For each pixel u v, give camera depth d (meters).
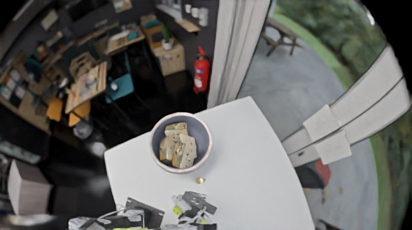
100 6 1.246
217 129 0.711
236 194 0.602
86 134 1.634
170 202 0.597
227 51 0.835
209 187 0.617
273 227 0.535
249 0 0.400
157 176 0.637
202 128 0.621
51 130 1.807
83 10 1.082
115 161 0.664
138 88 1.964
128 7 1.625
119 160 0.666
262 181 0.616
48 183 1.355
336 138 0.366
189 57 1.646
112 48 1.337
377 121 0.139
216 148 0.677
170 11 1.413
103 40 1.971
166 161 0.578
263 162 0.647
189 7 0.856
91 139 1.693
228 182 0.621
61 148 1.663
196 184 0.622
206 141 0.623
